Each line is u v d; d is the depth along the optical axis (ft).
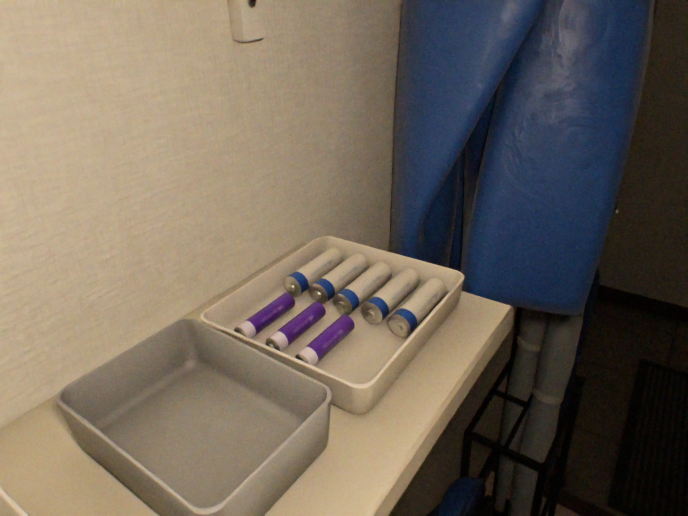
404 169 1.388
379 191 1.618
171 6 0.878
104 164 0.849
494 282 1.411
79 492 0.710
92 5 0.776
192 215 1.022
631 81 1.178
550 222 1.319
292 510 0.673
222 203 1.078
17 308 0.796
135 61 0.850
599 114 1.198
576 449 4.543
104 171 0.852
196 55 0.941
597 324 6.076
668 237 5.822
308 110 1.233
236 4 0.953
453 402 0.855
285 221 1.265
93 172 0.837
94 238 0.867
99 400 0.790
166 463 0.734
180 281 1.040
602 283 6.443
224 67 0.998
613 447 4.558
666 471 4.330
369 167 1.531
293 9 1.112
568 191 1.276
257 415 0.803
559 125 1.224
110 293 0.918
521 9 1.093
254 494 0.618
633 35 1.147
